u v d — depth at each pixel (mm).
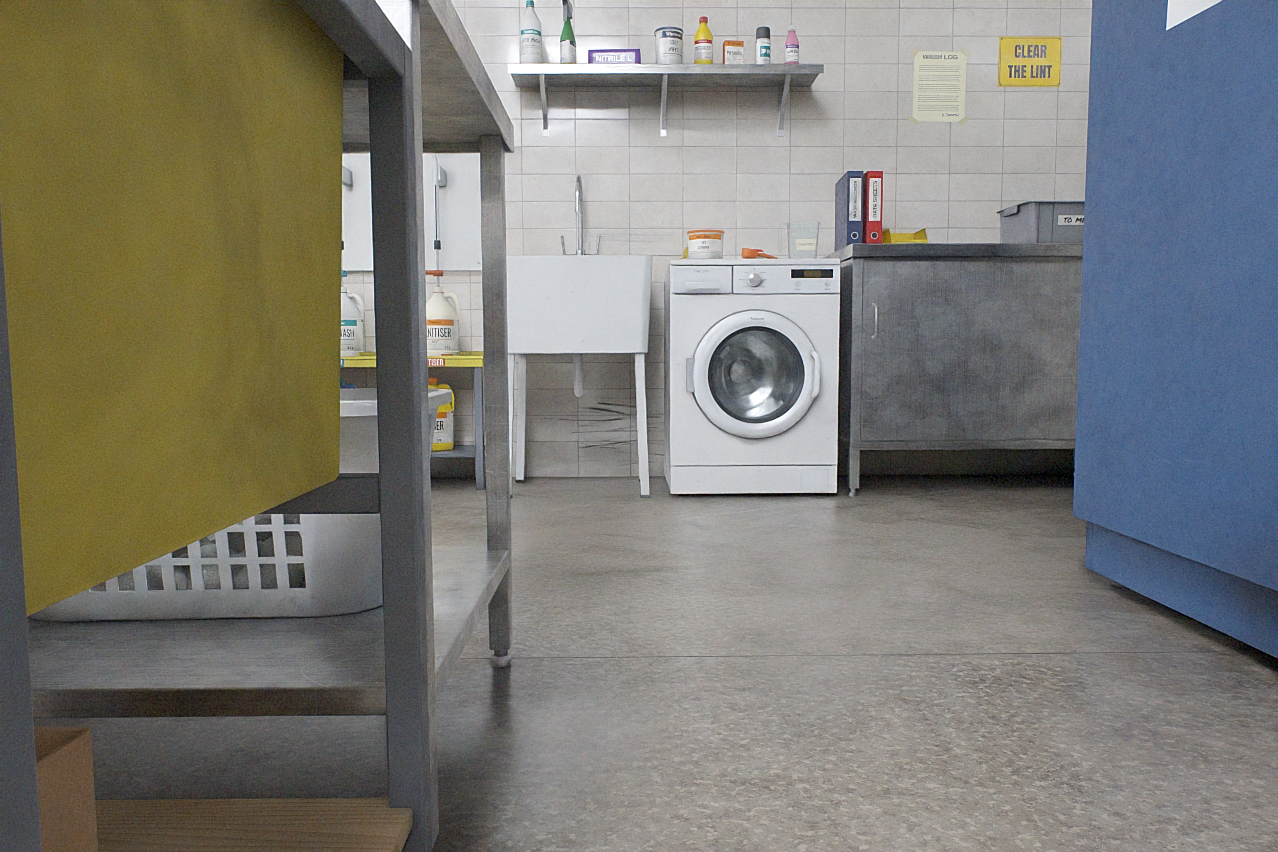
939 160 3784
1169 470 1709
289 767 1170
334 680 918
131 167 432
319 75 687
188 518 498
